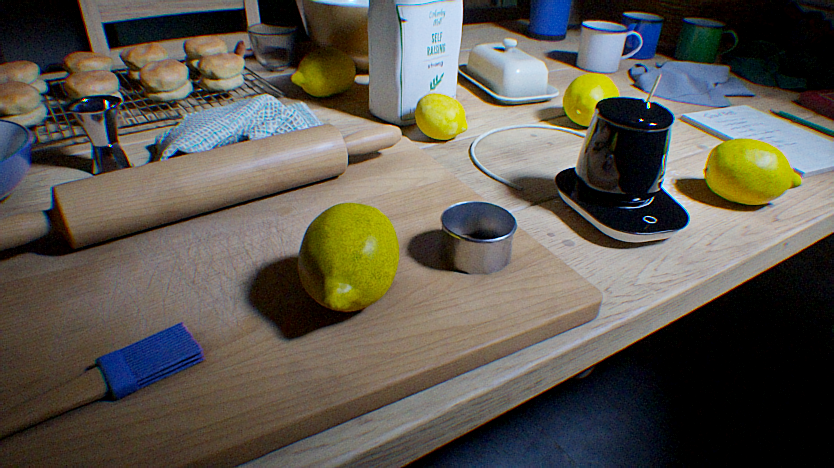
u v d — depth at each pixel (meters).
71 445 0.313
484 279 0.462
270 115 0.734
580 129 0.805
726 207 0.630
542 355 0.422
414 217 0.539
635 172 0.547
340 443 0.350
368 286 0.385
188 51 0.876
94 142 0.608
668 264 0.530
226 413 0.338
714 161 0.621
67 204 0.440
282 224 0.518
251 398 0.349
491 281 0.460
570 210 0.608
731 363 1.500
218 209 0.535
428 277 0.461
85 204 0.447
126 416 0.332
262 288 0.439
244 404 0.344
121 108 0.799
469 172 0.673
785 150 0.756
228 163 0.510
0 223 0.429
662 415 1.343
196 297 0.427
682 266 0.528
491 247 0.453
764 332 1.610
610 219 0.552
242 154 0.519
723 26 1.088
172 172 0.486
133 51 0.826
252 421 0.334
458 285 0.454
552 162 0.708
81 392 0.333
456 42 0.774
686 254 0.546
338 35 0.896
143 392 0.348
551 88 0.912
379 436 0.356
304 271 0.391
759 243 0.569
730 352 1.535
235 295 0.431
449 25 0.750
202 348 0.382
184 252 0.475
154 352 0.363
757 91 1.005
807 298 1.754
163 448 0.315
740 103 0.942
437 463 1.209
